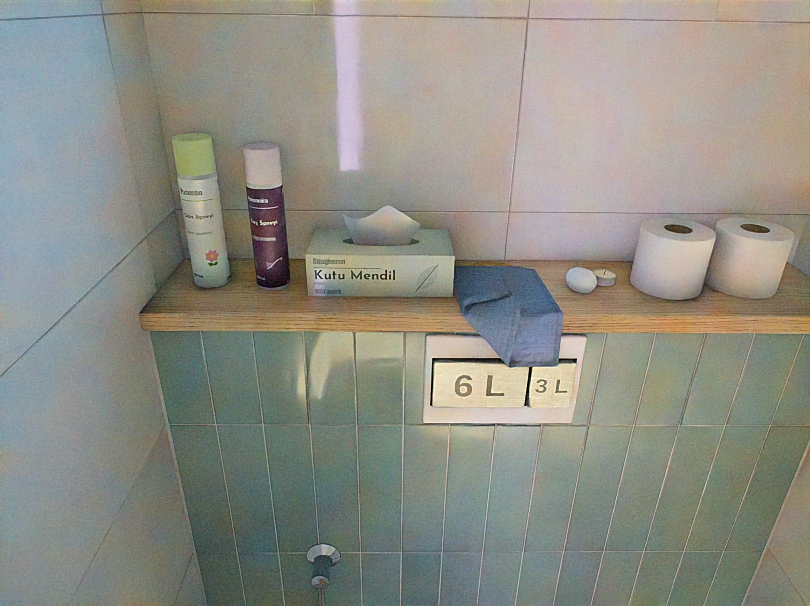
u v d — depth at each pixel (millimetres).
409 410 969
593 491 1057
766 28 900
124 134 823
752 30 901
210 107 939
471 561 1134
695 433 1000
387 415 973
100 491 759
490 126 960
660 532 1107
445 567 1141
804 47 913
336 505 1062
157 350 909
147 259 901
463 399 935
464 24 890
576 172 996
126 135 831
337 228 1035
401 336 905
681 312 893
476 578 1157
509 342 862
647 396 964
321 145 969
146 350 899
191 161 853
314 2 874
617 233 1047
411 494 1053
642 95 941
